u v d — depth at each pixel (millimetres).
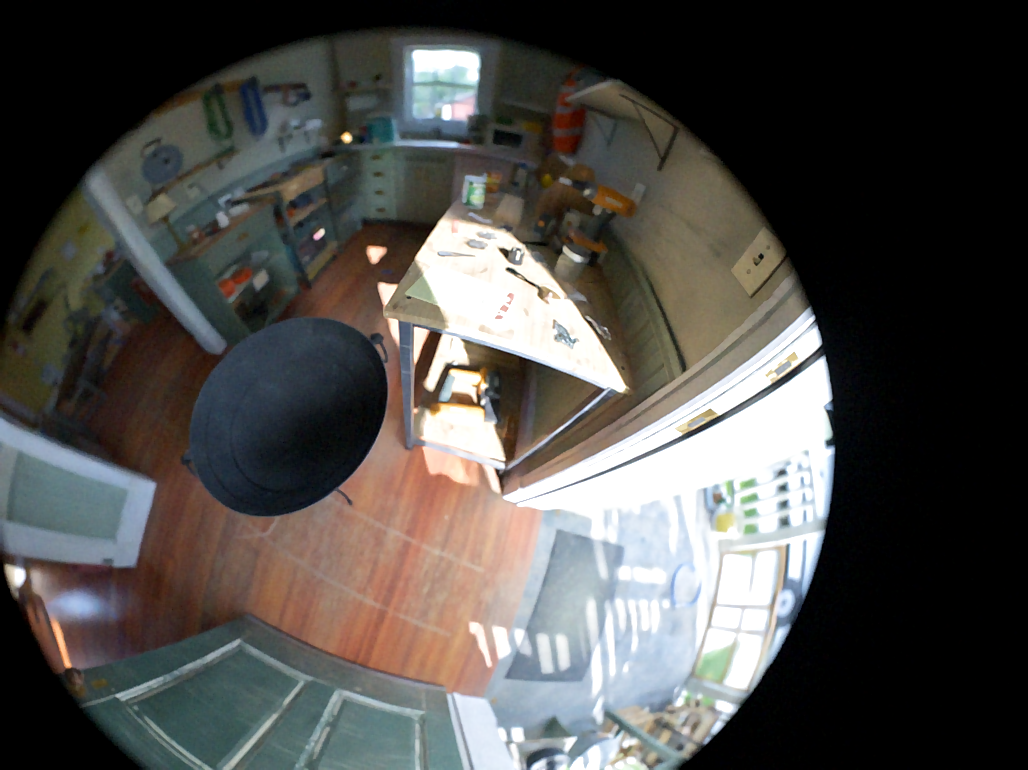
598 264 540
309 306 1599
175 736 156
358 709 572
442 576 1041
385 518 1131
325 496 714
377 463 1216
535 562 1046
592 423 581
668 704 554
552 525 1102
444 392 1120
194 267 803
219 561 1037
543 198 541
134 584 927
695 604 834
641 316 397
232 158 705
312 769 257
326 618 969
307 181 1030
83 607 748
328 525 1119
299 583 1023
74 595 761
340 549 1082
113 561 796
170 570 993
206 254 770
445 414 1069
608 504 1031
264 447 998
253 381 1014
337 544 1090
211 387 877
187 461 723
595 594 960
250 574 1025
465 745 473
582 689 770
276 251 1258
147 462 1216
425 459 1221
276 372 1050
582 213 510
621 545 1042
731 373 161
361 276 1704
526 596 992
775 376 97
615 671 780
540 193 530
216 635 650
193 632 878
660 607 884
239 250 940
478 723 611
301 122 864
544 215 511
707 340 213
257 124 623
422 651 918
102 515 769
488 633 939
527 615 960
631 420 399
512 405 1159
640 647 810
